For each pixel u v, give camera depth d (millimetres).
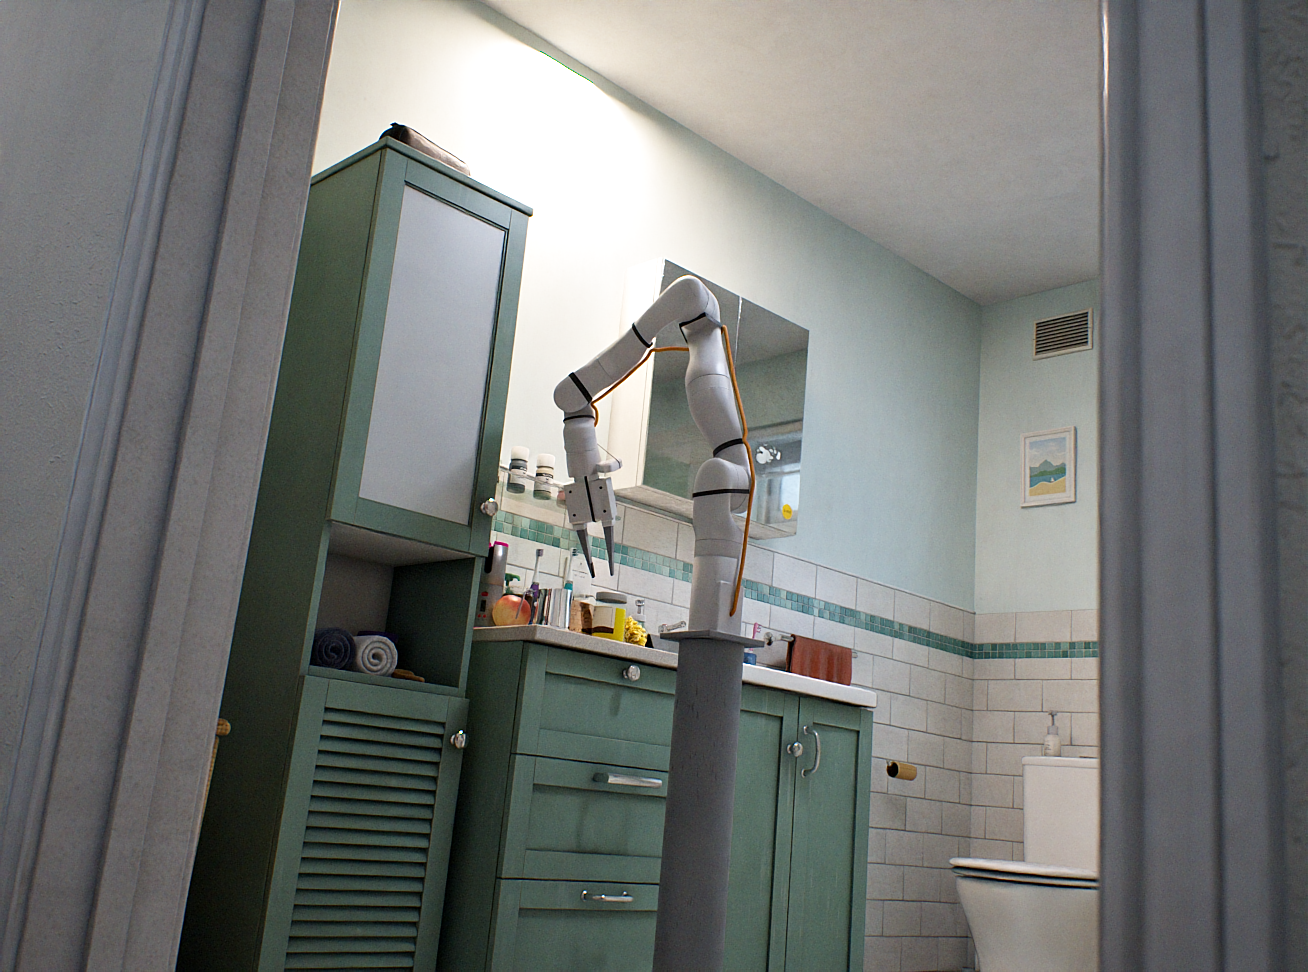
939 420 4500
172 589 1073
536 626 2528
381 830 2399
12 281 1415
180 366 1113
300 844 2268
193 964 2344
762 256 3916
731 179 3855
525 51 3329
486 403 2675
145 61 1264
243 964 2221
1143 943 375
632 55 3409
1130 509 409
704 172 3771
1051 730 4062
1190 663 377
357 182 2629
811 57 3343
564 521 3220
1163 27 436
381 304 2519
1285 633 374
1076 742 4118
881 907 3927
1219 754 366
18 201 1478
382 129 2985
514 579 3085
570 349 3313
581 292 3365
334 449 2433
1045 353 4548
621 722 2695
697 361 2546
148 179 1140
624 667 2709
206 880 2383
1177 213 415
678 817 2237
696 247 3707
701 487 2410
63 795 1005
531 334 3226
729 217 3828
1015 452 4540
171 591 1072
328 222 2681
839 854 3144
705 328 2628
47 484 1172
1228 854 356
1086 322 4452
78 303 1233
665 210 3633
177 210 1128
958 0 3063
